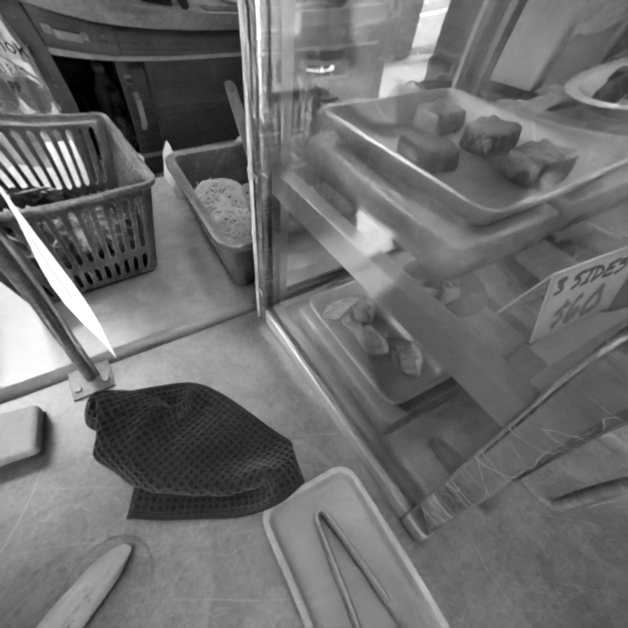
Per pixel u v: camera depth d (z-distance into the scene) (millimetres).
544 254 642
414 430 512
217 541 427
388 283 326
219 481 450
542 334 282
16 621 390
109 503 447
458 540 441
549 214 337
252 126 415
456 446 500
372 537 436
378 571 414
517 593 416
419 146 347
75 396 535
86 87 2134
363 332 555
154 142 1826
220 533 433
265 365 594
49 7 1387
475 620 398
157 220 844
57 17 1411
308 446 509
